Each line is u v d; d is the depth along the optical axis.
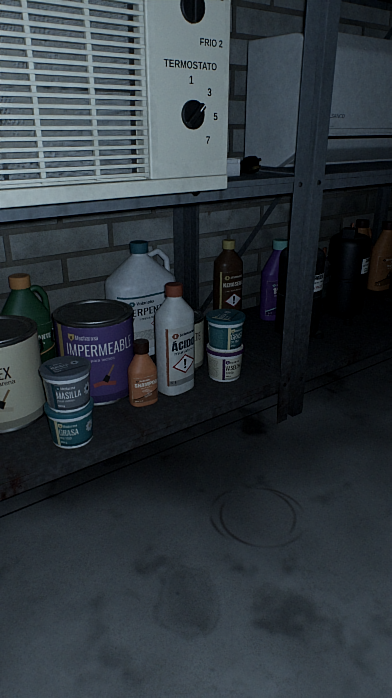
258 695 0.675
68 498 1.028
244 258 1.674
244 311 1.692
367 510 0.998
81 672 0.702
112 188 0.727
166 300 1.105
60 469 0.943
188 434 1.240
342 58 1.152
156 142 0.746
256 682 0.691
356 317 1.643
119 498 1.028
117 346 1.091
